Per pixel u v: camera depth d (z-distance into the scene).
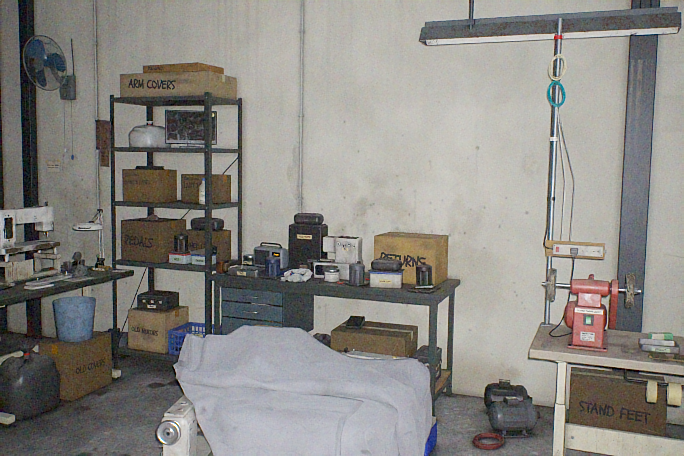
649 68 3.964
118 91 5.523
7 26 5.894
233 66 5.123
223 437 2.865
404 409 3.046
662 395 3.828
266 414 2.830
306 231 4.774
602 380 3.947
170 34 5.302
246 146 5.136
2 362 4.159
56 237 5.878
